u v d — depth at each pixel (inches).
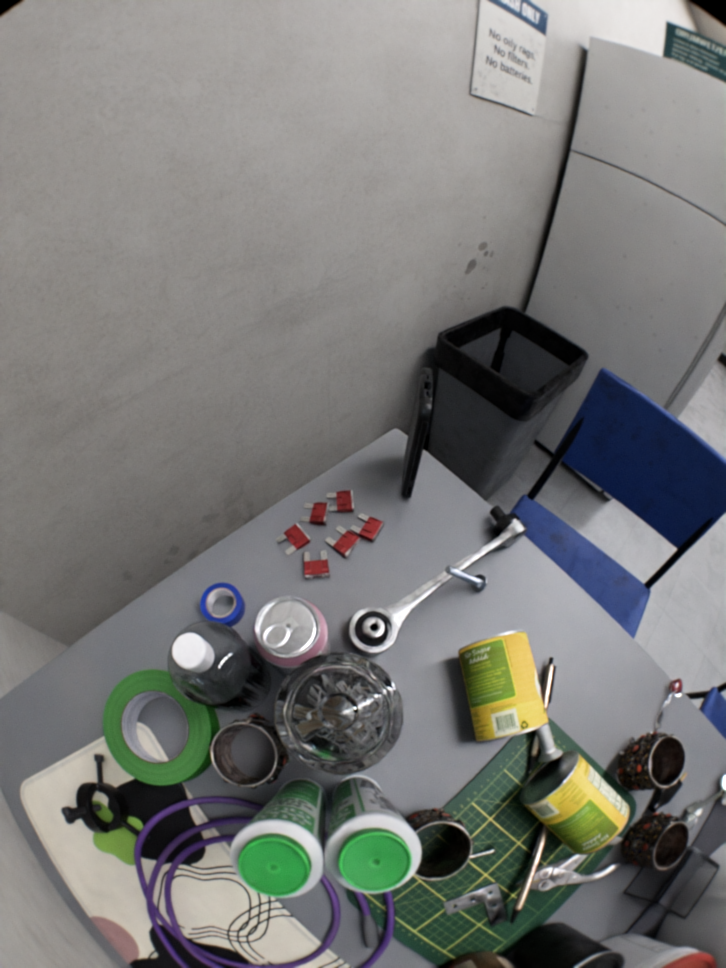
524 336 44.72
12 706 12.69
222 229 18.33
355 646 15.53
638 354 39.19
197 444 29.00
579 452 29.45
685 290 29.05
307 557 18.45
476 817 11.80
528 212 35.06
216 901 9.11
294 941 8.23
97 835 9.95
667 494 25.03
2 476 17.62
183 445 28.02
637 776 10.82
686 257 26.48
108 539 28.02
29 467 18.97
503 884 9.76
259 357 27.53
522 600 17.58
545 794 10.41
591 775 10.37
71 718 13.10
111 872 8.95
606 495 55.45
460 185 26.54
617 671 15.27
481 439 42.61
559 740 13.51
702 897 5.36
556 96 21.75
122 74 7.44
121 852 9.73
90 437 21.46
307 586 17.82
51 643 28.25
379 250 27.32
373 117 17.34
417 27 11.70
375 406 43.04
